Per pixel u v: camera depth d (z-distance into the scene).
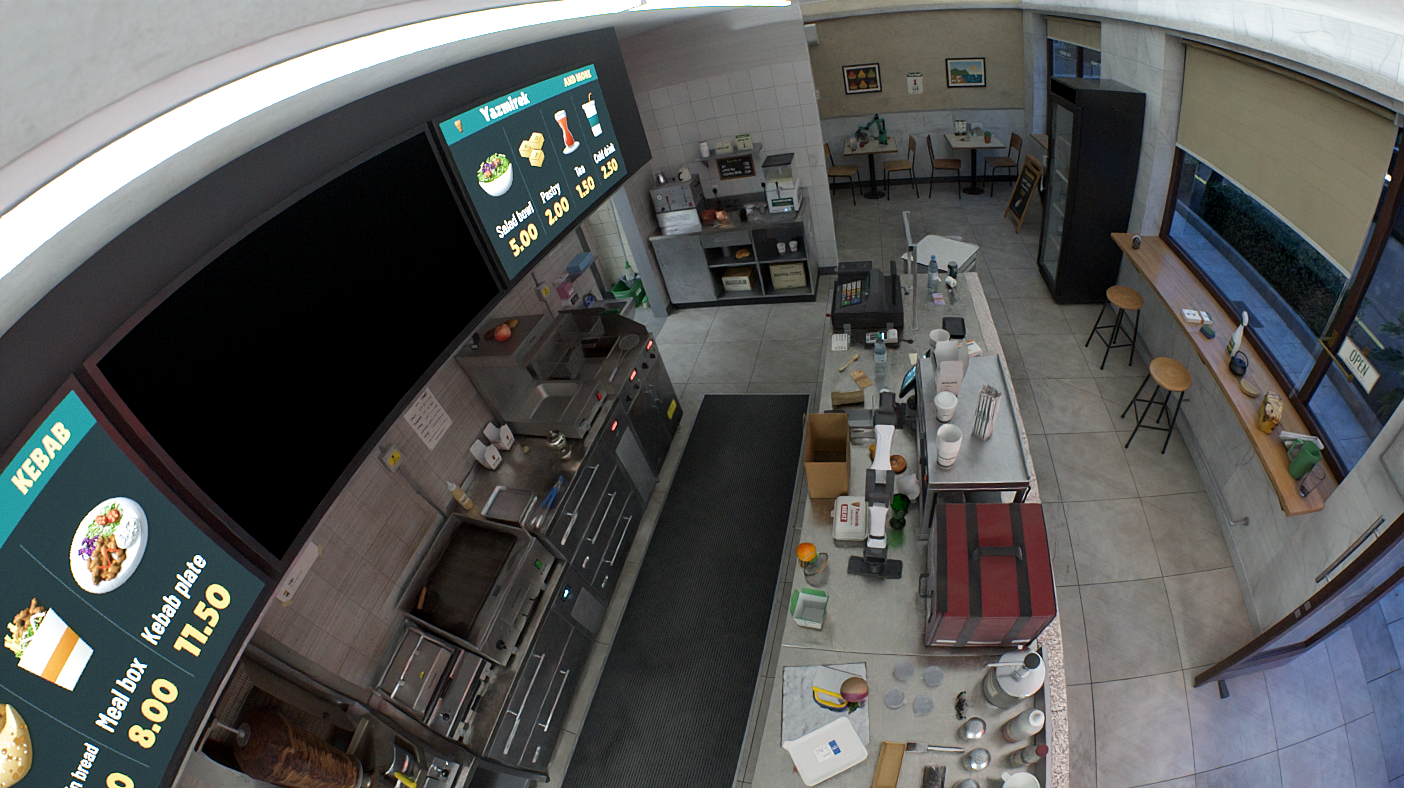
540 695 1.878
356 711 1.420
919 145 6.165
